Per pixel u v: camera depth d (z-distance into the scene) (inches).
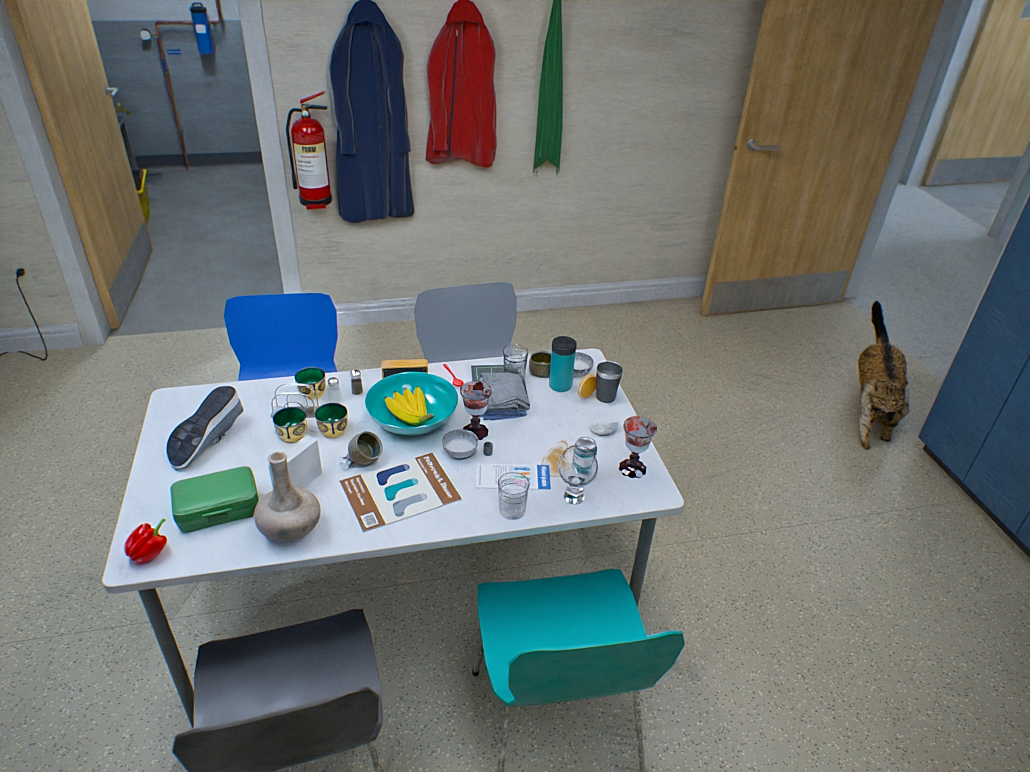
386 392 93.48
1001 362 115.36
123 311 161.77
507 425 92.12
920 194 236.78
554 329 164.95
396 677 96.46
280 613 103.56
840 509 123.68
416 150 144.99
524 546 114.83
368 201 145.65
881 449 136.32
